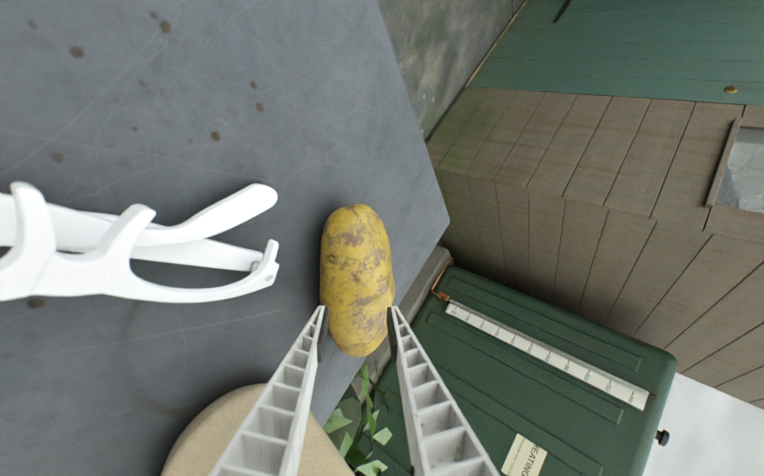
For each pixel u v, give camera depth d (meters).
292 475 0.087
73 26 0.085
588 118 1.337
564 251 1.464
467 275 1.868
